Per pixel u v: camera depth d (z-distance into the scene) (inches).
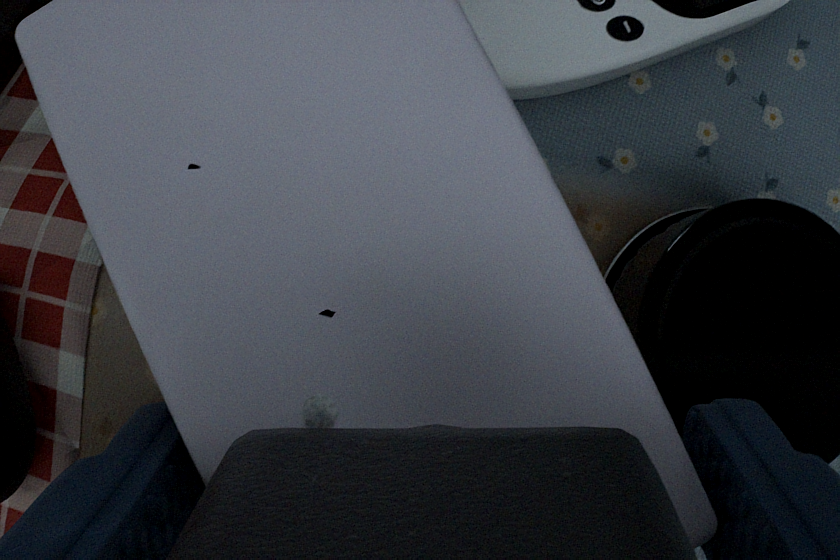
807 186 10.66
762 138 10.62
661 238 9.09
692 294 8.60
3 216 9.39
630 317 8.75
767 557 3.51
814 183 10.67
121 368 9.51
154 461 4.22
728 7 9.74
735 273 8.68
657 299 8.52
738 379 8.61
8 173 9.44
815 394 8.71
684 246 8.59
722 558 4.08
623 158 10.36
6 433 8.22
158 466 4.18
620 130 10.38
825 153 10.73
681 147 10.47
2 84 9.28
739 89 10.62
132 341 9.54
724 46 10.64
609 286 9.74
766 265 8.73
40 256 9.40
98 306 9.52
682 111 10.50
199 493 4.84
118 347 9.52
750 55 10.68
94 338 9.49
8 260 9.36
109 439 9.44
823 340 8.76
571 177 10.27
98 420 9.44
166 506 4.18
